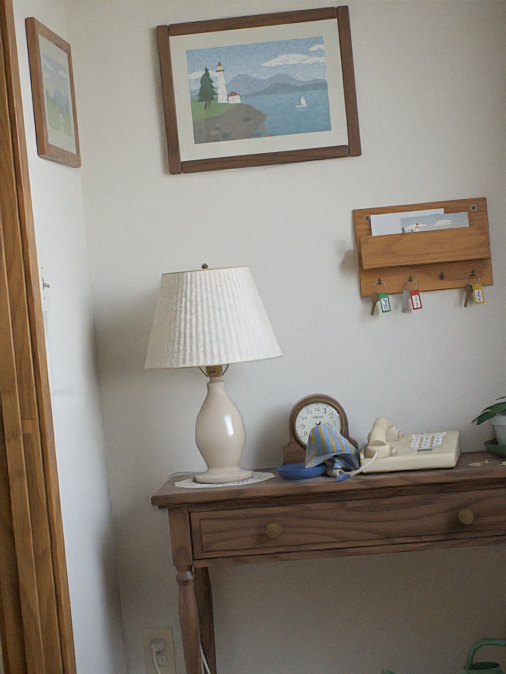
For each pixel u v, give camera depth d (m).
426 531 3.189
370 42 3.480
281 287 3.518
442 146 3.476
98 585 3.338
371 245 3.424
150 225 3.537
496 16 3.455
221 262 3.527
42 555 2.913
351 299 3.506
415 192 3.485
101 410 3.550
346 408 3.516
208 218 3.526
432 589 3.515
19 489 2.901
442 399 3.497
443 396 3.497
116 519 3.570
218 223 3.524
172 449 3.553
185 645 3.243
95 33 3.531
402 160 3.484
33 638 2.910
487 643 3.333
